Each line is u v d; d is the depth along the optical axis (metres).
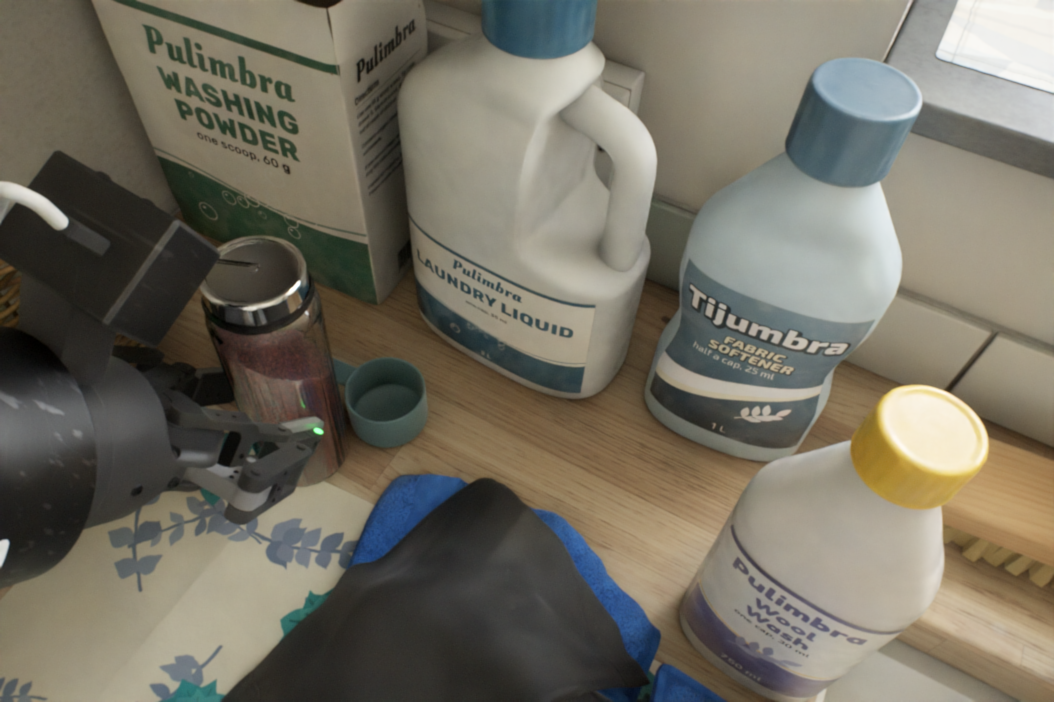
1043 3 0.480
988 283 0.492
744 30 0.455
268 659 0.426
